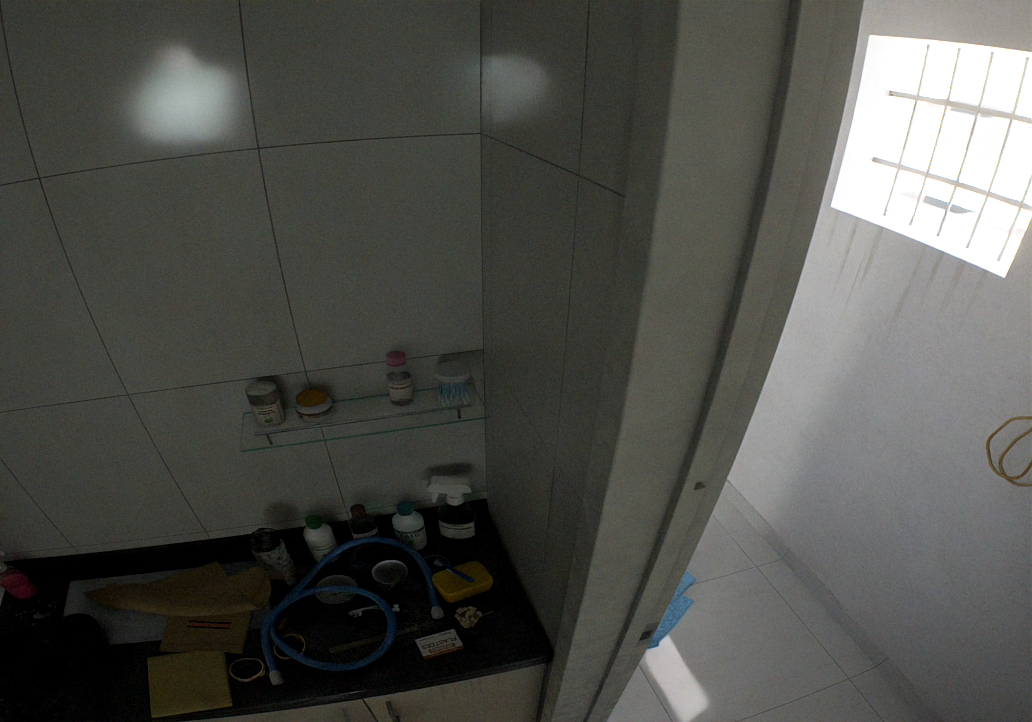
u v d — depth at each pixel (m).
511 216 0.772
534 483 0.936
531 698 1.242
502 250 0.844
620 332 0.509
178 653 0.983
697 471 0.613
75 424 0.939
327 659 1.010
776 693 1.635
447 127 0.803
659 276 0.448
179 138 0.706
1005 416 1.216
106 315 0.835
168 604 1.062
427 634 1.073
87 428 0.951
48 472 0.984
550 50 0.536
